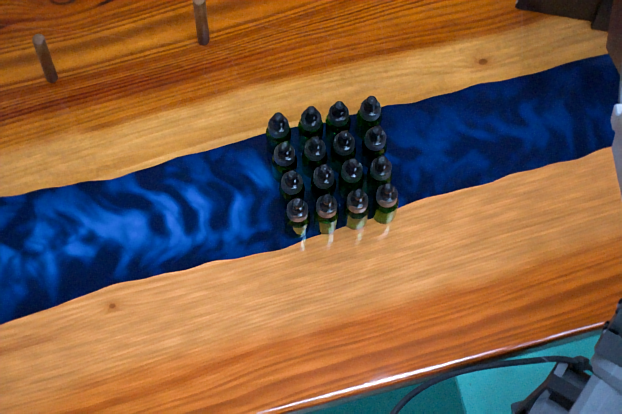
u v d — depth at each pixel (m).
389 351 1.580
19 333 1.581
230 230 1.615
